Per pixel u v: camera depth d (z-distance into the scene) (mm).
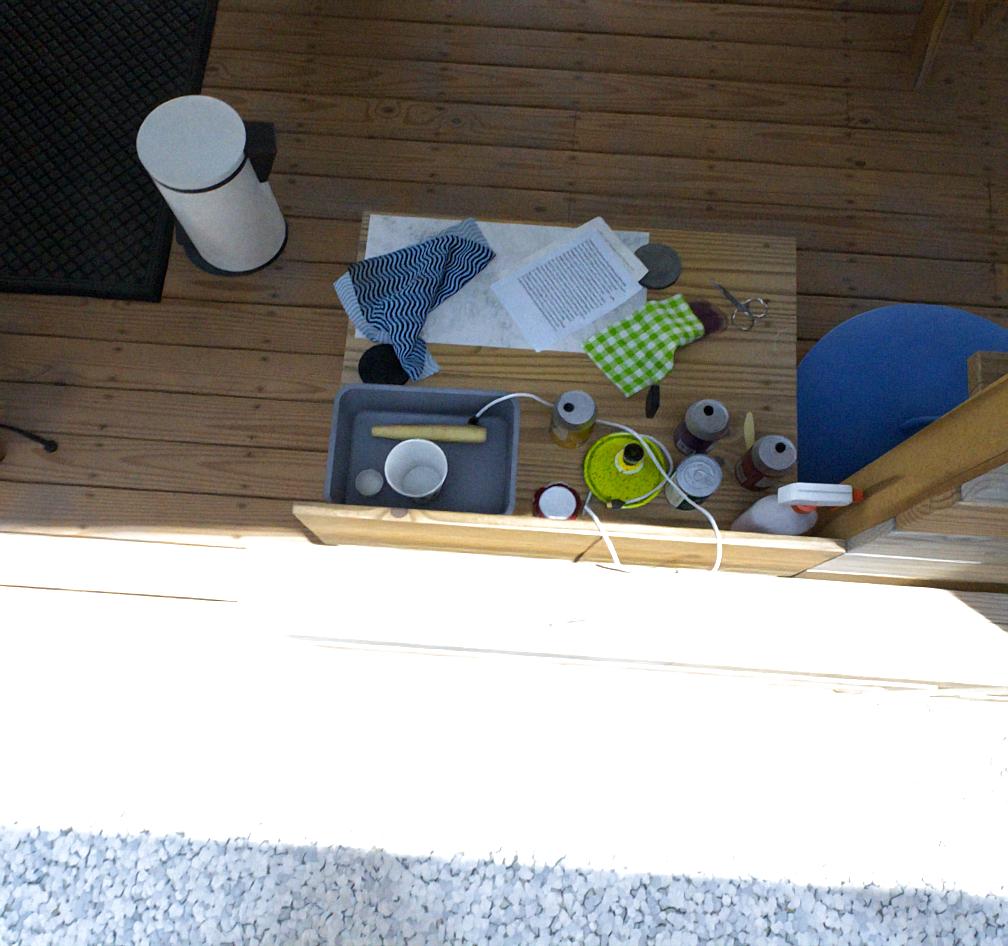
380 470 1368
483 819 2109
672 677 1972
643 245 1455
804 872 2084
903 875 2082
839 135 2571
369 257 1461
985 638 1271
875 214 2508
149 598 2232
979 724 2169
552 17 2670
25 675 2190
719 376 1412
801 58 2637
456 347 1423
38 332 2411
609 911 2062
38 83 2600
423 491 1347
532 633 1271
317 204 2510
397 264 1454
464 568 1294
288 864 2081
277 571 1292
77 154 2541
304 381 2377
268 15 2668
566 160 2548
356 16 2669
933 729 2160
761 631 1273
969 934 2051
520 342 1424
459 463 1371
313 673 2194
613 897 2066
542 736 2155
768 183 2531
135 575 2247
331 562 1295
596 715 2165
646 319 1421
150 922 2051
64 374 2380
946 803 2118
